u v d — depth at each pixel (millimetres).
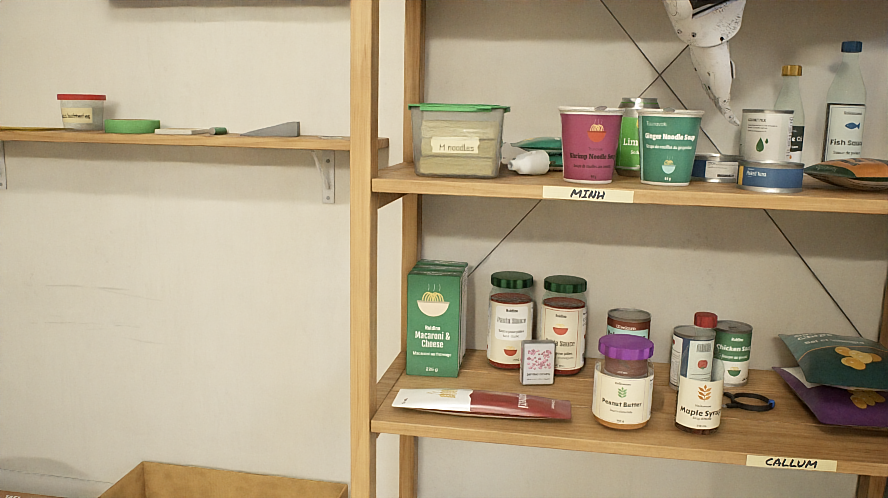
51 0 1521
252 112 1493
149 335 1619
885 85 1298
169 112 1522
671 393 1275
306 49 1454
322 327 1550
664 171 1061
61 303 1641
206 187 1537
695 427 1101
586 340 1465
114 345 1638
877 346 1190
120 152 1555
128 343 1631
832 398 1136
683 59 1346
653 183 1073
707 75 986
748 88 1336
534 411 1136
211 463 1650
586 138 1051
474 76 1411
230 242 1550
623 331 1323
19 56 1554
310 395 1582
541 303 1358
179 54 1497
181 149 1532
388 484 1589
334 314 1541
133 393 1651
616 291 1439
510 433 1107
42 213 1610
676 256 1409
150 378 1637
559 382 1316
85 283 1622
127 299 1612
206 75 1495
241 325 1579
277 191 1514
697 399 1094
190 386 1625
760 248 1382
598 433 1112
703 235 1394
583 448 1093
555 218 1433
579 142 1057
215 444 1640
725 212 1381
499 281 1347
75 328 1646
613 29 1356
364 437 1144
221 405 1620
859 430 1136
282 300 1554
